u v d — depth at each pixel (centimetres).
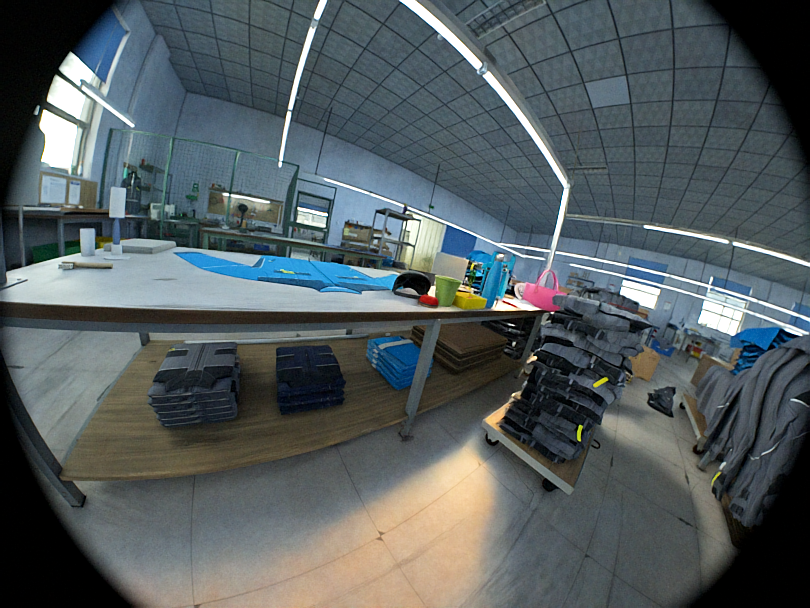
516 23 145.7
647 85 143.1
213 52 195.7
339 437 68.7
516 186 634.1
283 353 90.0
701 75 84.0
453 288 78.8
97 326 21.1
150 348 72.7
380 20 174.8
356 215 664.4
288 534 41.5
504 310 102.7
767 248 95.4
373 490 63.9
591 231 813.7
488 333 171.0
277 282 61.2
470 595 32.8
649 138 222.6
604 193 467.0
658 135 205.8
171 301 30.5
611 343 60.8
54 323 14.7
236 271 61.7
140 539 19.6
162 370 50.4
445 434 99.0
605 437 104.5
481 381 129.4
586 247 972.7
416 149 552.2
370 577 35.9
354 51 232.4
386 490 64.9
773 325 288.4
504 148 438.7
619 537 43.2
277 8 143.8
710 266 515.8
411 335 167.7
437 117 384.3
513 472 79.6
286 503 50.5
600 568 34.1
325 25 181.8
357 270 129.3
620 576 29.1
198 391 50.7
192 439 46.4
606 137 274.7
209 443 48.2
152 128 223.1
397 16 167.2
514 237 1301.2
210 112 337.3
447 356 136.1
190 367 57.7
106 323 22.3
